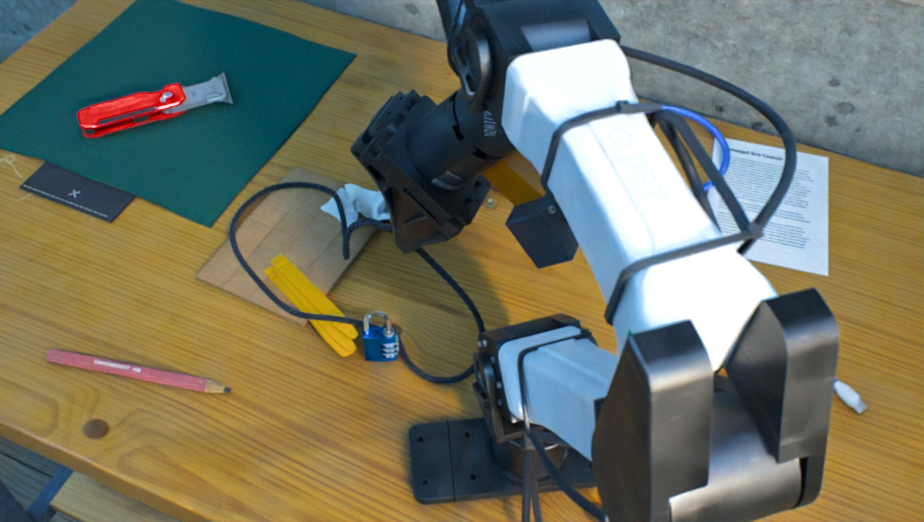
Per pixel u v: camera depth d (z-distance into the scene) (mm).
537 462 710
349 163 995
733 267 398
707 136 1031
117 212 939
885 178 990
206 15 1168
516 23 495
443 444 761
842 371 826
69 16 1165
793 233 935
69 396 799
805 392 388
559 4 506
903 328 858
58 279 884
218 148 1007
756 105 520
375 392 805
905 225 945
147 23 1156
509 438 690
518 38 487
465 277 892
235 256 901
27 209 944
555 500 741
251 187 969
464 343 841
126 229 928
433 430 770
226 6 1184
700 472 391
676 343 369
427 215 656
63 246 912
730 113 1074
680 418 373
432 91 1077
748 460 407
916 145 1001
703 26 1007
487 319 859
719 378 461
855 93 988
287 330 848
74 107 1048
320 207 946
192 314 859
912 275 901
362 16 1208
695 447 383
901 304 877
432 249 915
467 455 755
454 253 912
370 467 758
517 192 632
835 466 764
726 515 409
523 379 614
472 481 740
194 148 1006
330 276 886
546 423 598
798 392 386
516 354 625
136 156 997
